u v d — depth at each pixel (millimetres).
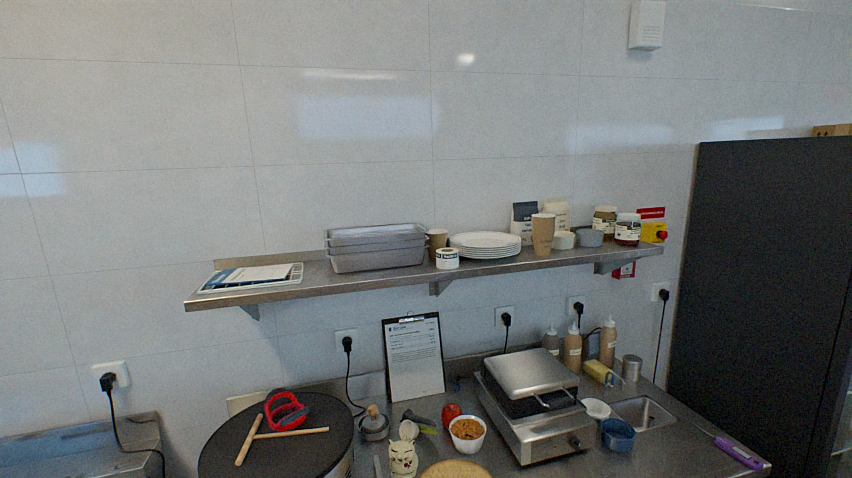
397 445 1064
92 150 1079
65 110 1043
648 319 1817
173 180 1150
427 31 1258
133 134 1098
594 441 1154
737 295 1546
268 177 1221
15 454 1174
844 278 1215
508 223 1497
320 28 1170
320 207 1286
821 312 1281
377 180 1319
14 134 1025
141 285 1188
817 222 1269
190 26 1079
